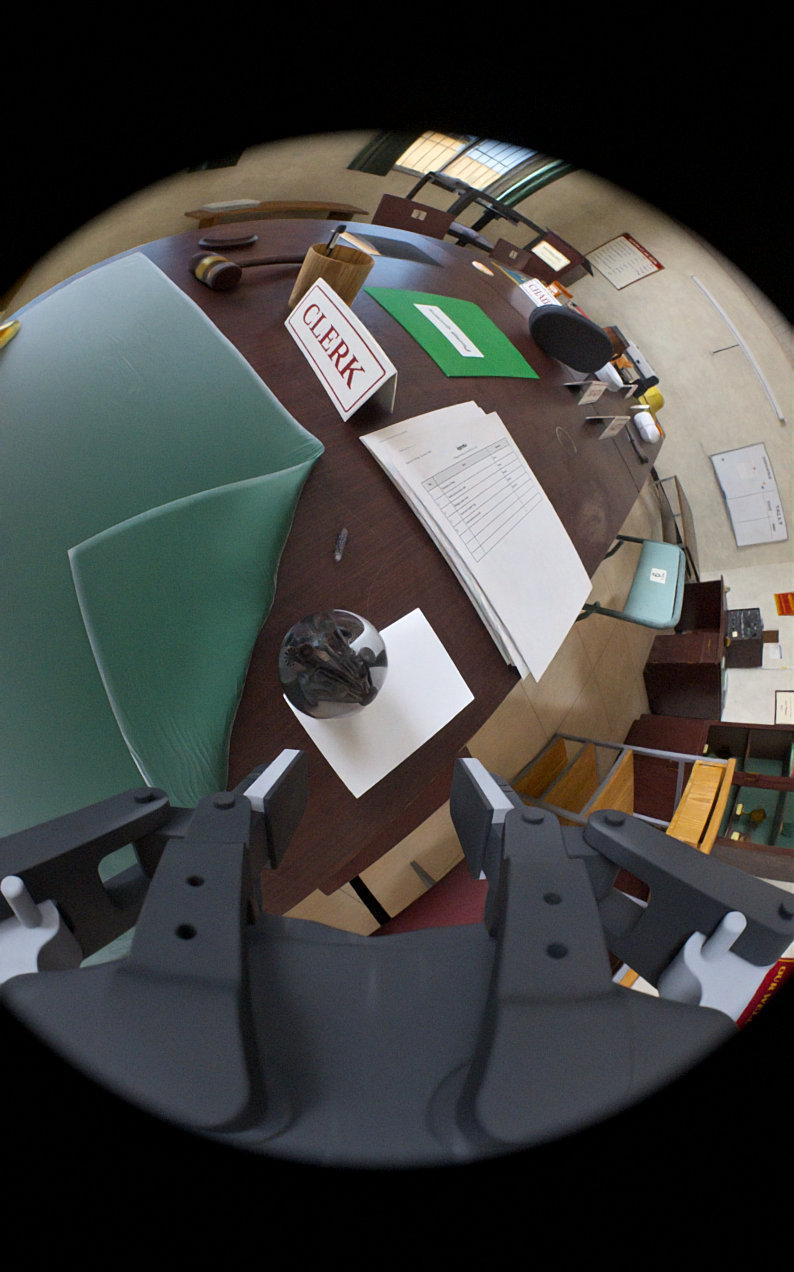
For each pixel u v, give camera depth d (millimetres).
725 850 782
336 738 253
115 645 187
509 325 439
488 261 497
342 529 263
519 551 344
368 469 282
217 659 216
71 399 140
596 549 464
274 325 232
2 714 130
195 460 212
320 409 260
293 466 246
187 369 196
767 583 1828
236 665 217
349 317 197
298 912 936
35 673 152
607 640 1824
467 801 81
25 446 122
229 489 224
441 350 333
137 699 194
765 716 1215
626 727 1995
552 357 503
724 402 1302
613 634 1871
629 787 1115
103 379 154
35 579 150
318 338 228
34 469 135
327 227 245
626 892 1013
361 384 236
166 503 204
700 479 2279
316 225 233
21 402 100
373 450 273
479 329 382
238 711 231
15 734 136
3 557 129
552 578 371
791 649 1211
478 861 64
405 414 303
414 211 349
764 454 1217
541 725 1483
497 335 404
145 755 194
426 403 316
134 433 183
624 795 1092
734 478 1818
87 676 176
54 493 152
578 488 454
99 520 177
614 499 529
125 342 154
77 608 172
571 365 492
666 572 707
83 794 166
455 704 294
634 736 1887
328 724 253
